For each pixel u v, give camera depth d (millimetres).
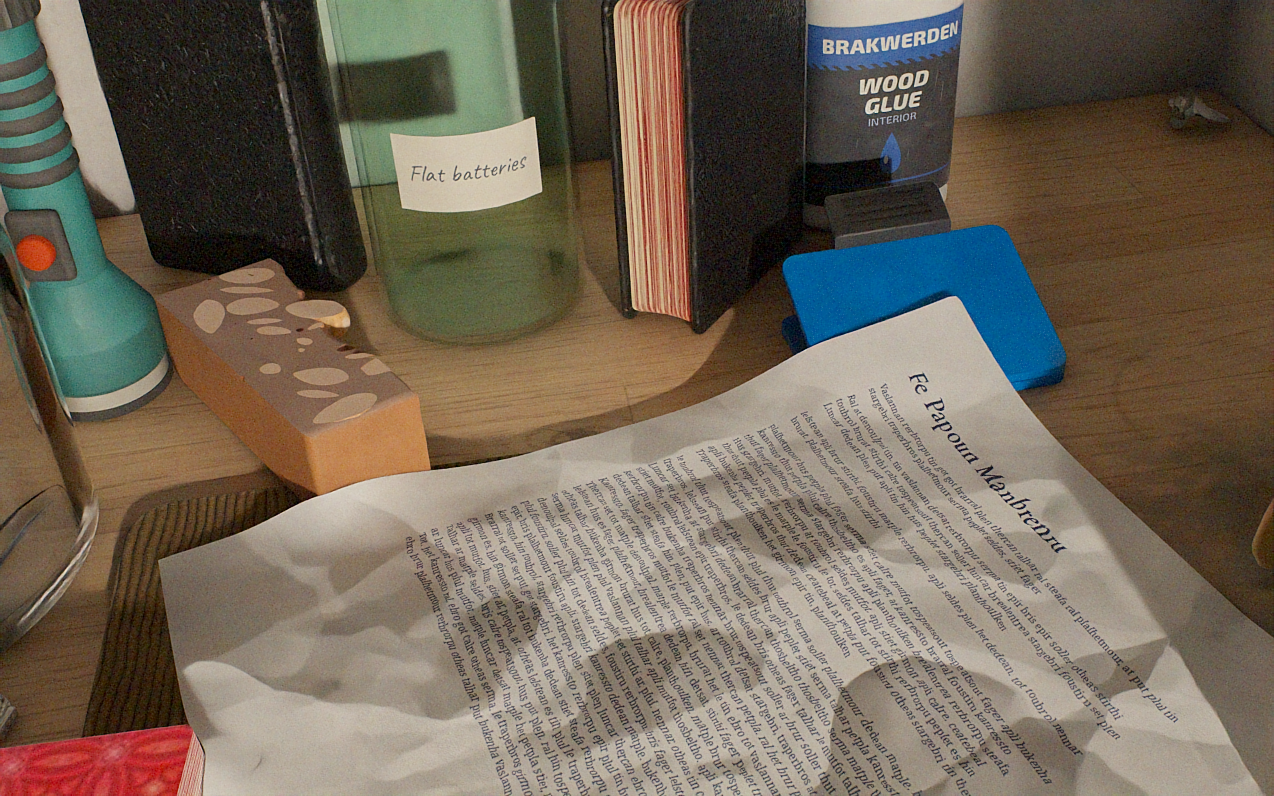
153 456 475
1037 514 426
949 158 571
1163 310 516
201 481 462
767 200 532
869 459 449
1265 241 552
